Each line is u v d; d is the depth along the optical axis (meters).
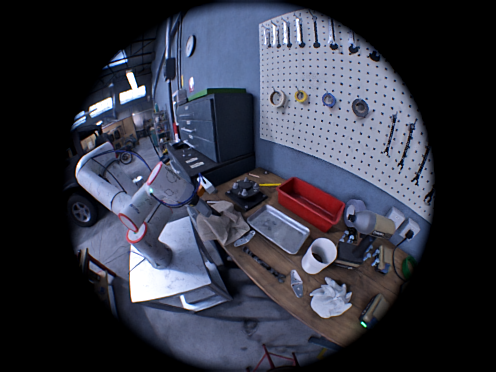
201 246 0.872
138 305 0.606
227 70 0.759
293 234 0.482
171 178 0.321
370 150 0.359
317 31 0.225
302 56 0.363
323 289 0.273
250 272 0.372
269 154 0.854
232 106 0.665
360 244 0.287
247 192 0.626
